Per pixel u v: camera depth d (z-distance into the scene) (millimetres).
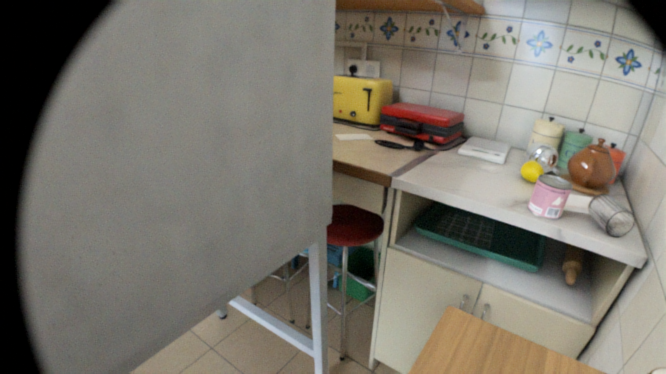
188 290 508
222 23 401
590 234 629
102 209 352
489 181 839
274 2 452
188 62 379
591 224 670
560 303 780
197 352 1332
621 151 897
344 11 1277
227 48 424
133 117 346
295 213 692
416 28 1163
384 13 1197
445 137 1059
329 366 1336
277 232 656
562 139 1071
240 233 578
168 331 517
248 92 481
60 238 314
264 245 640
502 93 1112
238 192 542
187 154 429
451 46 1128
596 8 826
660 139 708
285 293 1695
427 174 848
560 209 659
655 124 776
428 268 912
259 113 513
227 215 533
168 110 383
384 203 914
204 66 402
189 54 376
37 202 279
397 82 1307
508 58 1046
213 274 547
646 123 873
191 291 515
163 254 445
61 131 279
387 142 1065
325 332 1081
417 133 1072
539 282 849
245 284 653
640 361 464
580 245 635
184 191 446
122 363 452
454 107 1230
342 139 1080
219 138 469
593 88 945
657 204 624
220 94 444
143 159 375
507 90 1098
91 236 347
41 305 312
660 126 728
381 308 1106
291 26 502
